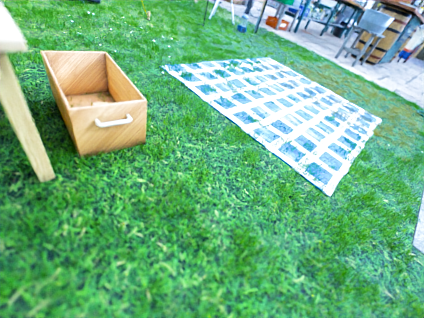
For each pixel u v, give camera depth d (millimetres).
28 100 857
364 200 937
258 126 1178
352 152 1252
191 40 2041
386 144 1480
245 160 915
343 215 838
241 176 840
